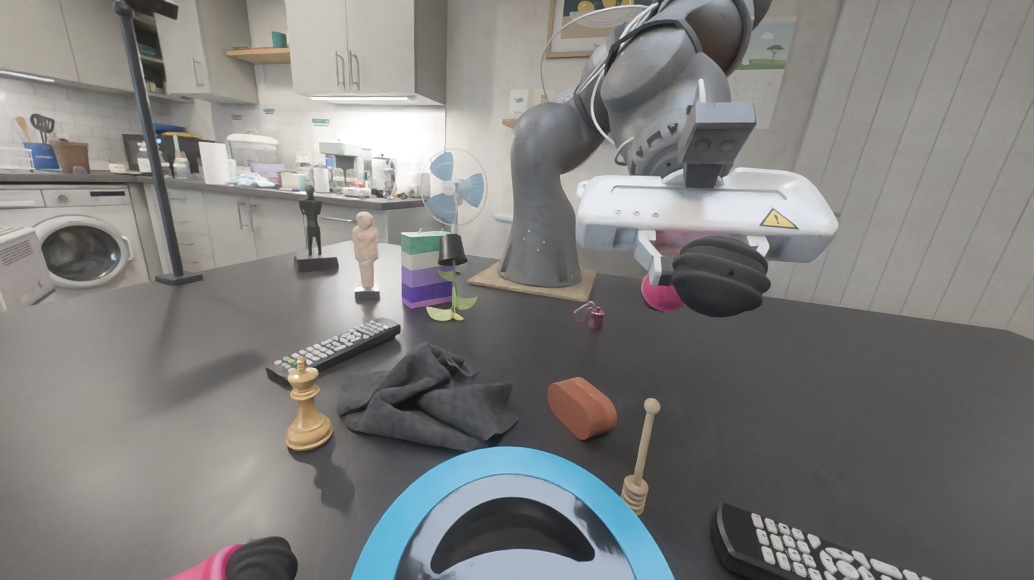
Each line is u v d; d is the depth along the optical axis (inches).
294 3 76.51
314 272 36.86
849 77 54.58
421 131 87.84
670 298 12.61
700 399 19.41
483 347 23.49
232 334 22.83
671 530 11.88
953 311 55.28
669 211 12.02
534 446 15.15
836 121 56.36
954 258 53.92
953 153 51.54
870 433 17.58
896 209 55.56
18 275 58.33
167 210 29.89
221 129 110.02
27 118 89.33
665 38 14.52
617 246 12.81
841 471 14.99
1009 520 13.19
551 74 75.22
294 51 79.53
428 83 76.60
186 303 27.03
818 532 12.18
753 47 63.00
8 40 77.48
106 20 90.56
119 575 9.53
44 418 14.76
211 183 83.96
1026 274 51.02
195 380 17.94
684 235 12.17
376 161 84.21
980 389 22.65
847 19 53.27
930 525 12.75
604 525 9.88
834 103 56.00
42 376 17.41
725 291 9.09
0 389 16.29
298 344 22.18
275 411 16.14
